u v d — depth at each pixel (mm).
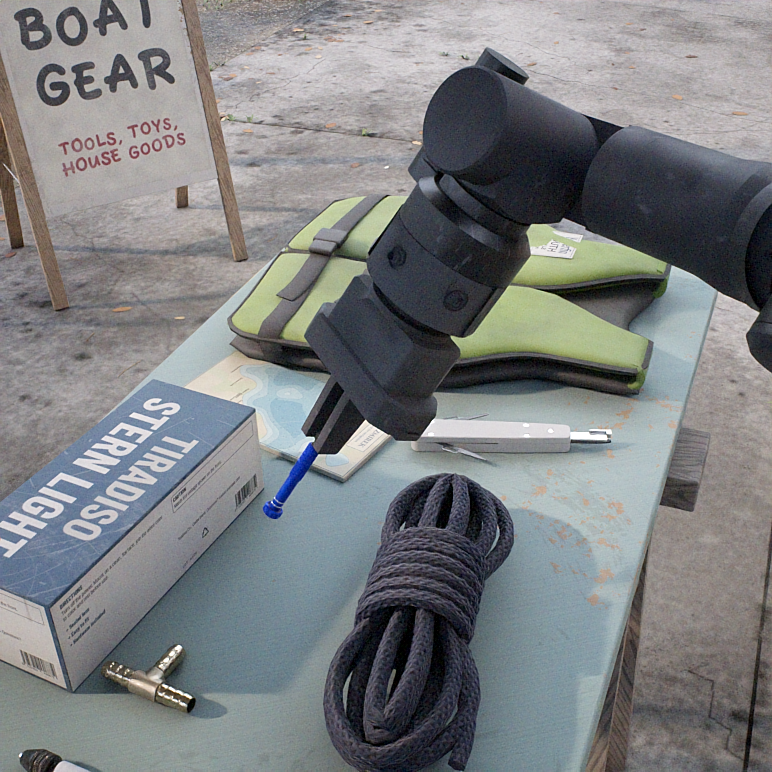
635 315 1168
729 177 528
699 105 4132
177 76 2862
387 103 4237
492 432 981
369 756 650
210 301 2885
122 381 2557
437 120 627
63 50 2703
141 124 2846
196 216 3359
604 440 978
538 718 730
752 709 1713
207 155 2957
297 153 3799
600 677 759
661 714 1695
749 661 1782
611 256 1200
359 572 855
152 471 826
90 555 747
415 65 4658
